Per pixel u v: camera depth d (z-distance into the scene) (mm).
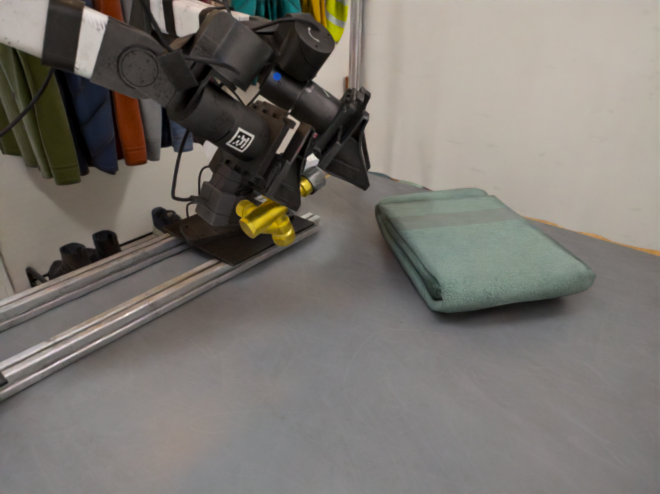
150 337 624
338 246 849
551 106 861
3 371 524
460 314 676
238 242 783
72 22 390
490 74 916
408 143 1096
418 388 550
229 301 698
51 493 429
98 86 1112
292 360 589
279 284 739
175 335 628
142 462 460
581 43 798
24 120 1110
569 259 672
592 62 798
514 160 942
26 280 1624
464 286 616
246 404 526
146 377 560
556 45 817
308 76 594
